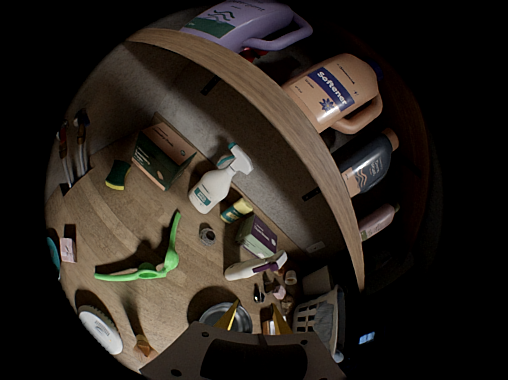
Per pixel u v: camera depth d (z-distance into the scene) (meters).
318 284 0.628
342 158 0.210
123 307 0.130
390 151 0.143
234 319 0.318
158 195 0.368
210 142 0.467
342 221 0.137
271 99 0.082
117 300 0.129
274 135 0.413
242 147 0.461
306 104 0.131
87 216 0.150
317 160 0.104
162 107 0.384
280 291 0.503
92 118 0.103
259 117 0.384
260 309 0.414
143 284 0.210
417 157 0.089
